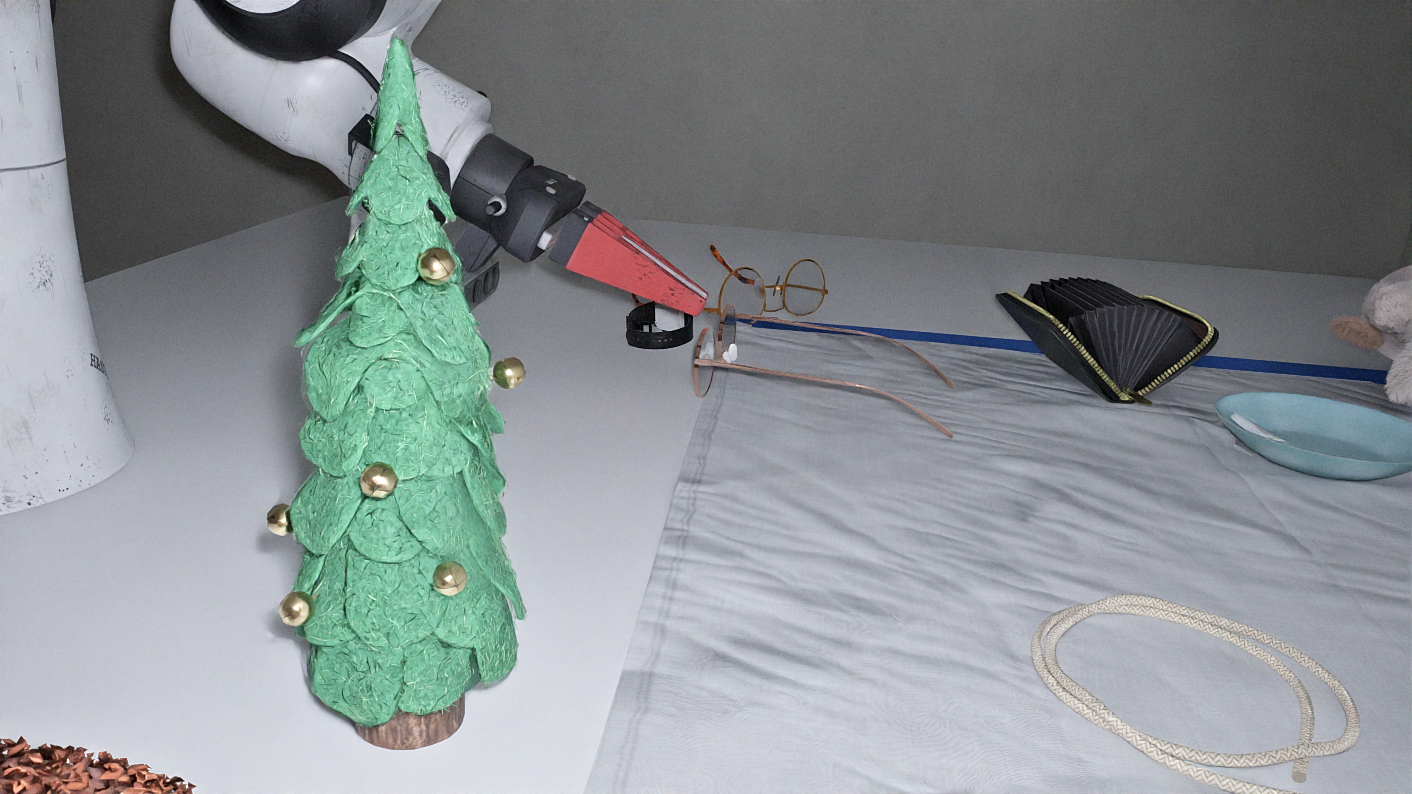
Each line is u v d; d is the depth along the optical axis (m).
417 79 0.646
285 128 0.646
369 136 0.626
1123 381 0.729
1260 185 1.646
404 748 0.338
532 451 0.582
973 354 0.823
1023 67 1.628
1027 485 0.579
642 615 0.425
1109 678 0.403
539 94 1.708
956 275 1.113
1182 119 1.628
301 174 1.782
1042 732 0.368
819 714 0.370
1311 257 1.670
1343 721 0.386
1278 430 0.679
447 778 0.328
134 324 0.759
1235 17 1.580
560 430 0.615
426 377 0.296
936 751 0.355
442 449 0.306
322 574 0.322
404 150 0.295
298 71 0.631
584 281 0.977
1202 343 0.711
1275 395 0.693
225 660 0.379
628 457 0.583
